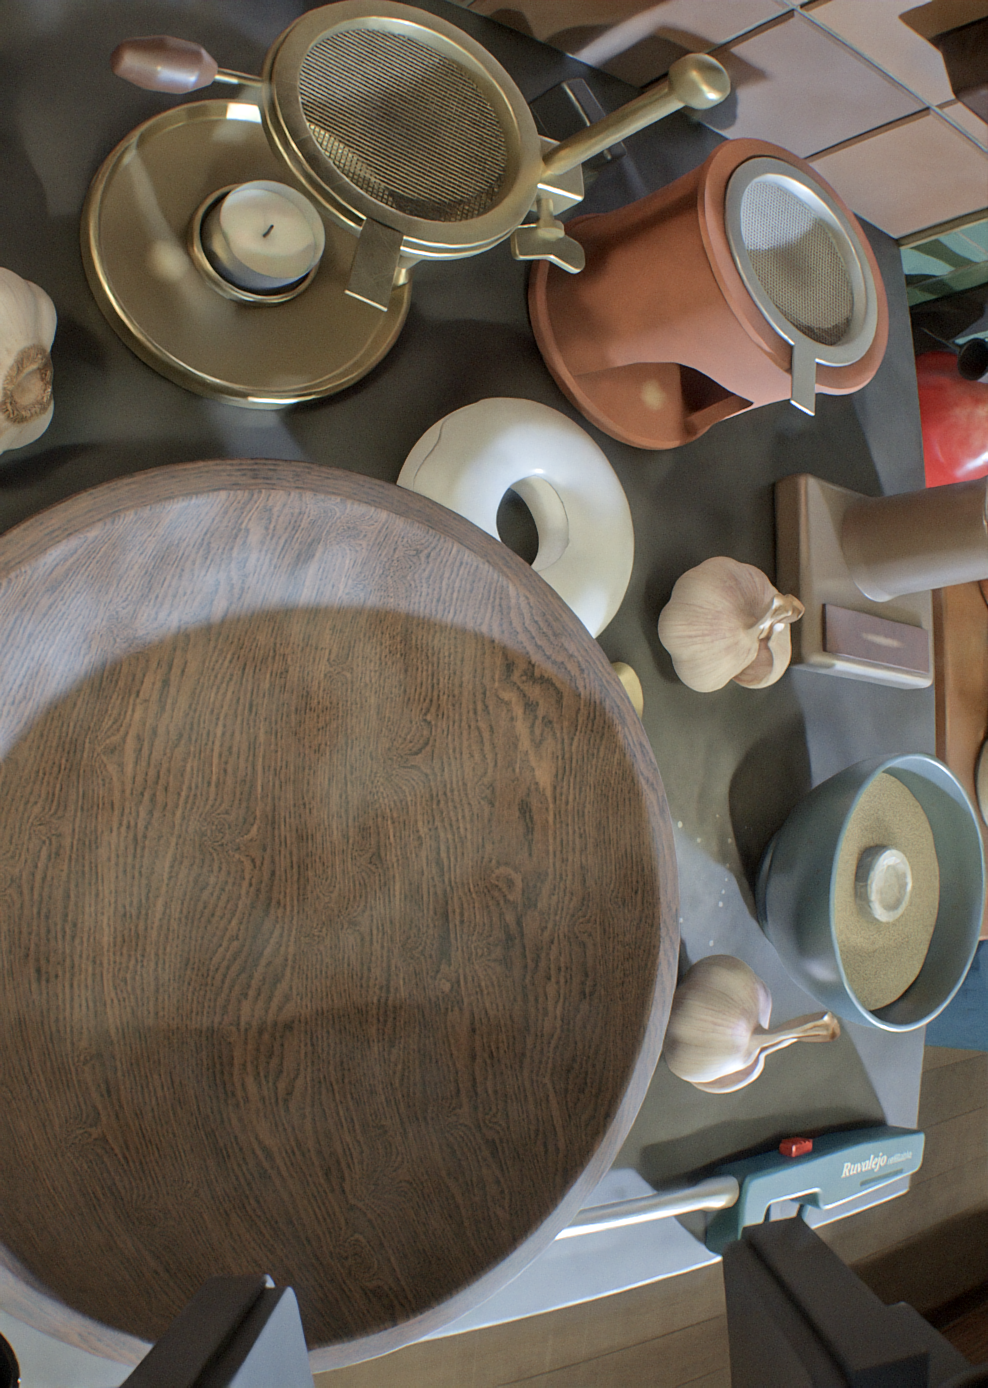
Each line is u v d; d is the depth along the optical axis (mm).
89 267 328
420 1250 312
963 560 470
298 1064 340
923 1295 2081
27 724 287
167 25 354
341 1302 291
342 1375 1305
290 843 348
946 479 708
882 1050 535
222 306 357
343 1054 347
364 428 391
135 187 340
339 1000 352
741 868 481
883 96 469
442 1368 1393
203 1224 295
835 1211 508
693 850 465
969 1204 2189
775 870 453
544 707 355
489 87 306
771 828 495
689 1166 451
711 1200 435
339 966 353
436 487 371
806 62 452
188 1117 315
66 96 331
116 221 336
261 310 365
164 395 349
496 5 430
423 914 365
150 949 319
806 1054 499
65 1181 274
